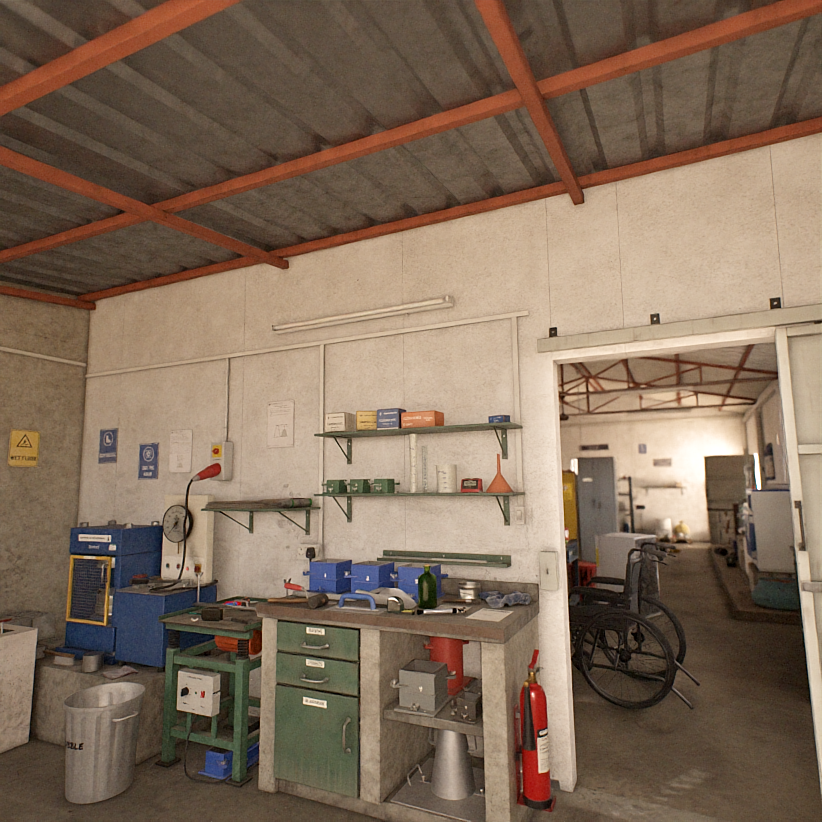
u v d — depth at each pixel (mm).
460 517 3020
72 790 2627
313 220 3236
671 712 3553
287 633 2701
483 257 3122
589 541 9789
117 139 2245
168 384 4090
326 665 2591
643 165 2694
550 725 2714
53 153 2380
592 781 2739
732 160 2632
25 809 2583
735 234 2593
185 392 4007
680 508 14113
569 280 2900
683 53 1846
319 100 2057
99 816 2511
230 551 3678
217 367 3900
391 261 3378
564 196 2959
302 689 2634
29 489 4056
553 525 2805
